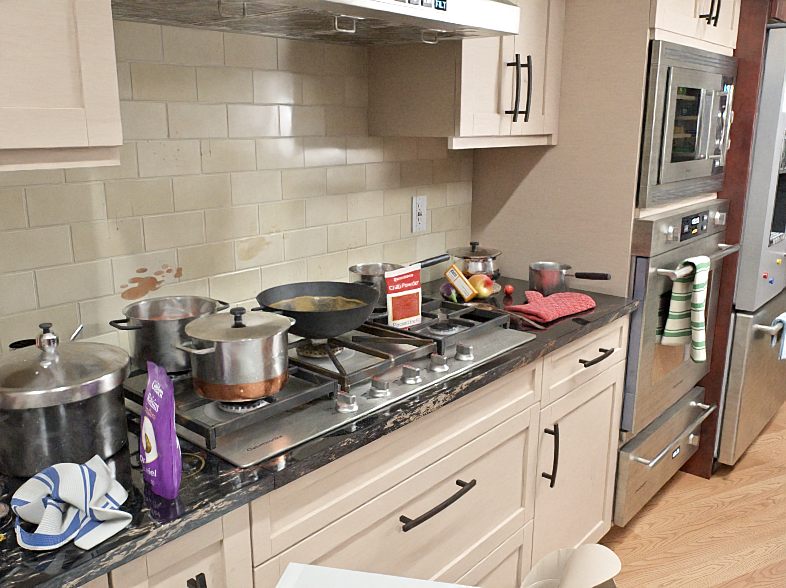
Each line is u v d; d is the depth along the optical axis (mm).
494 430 1630
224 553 1061
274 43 1715
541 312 1884
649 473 2438
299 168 1842
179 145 1563
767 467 2986
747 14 2483
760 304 2743
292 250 1868
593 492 2188
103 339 1500
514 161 2325
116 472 1076
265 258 1802
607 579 1611
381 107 1965
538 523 1895
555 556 1837
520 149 2302
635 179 2071
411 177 2195
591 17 2068
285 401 1245
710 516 2615
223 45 1609
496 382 1601
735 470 2960
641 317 2149
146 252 1545
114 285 1499
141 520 948
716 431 2837
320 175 1901
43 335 1097
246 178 1716
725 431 2825
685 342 2319
